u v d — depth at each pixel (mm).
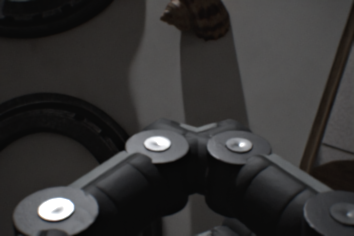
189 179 141
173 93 320
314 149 297
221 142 142
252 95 311
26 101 326
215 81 317
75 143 322
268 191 126
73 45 341
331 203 119
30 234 110
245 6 328
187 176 141
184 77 322
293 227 119
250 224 130
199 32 321
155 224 292
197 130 149
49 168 320
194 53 325
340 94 1064
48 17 342
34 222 113
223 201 140
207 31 317
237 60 319
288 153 298
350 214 116
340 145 1036
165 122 153
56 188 123
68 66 337
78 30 343
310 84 307
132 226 125
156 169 133
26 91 338
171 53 327
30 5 345
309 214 116
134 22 338
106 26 341
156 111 319
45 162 322
